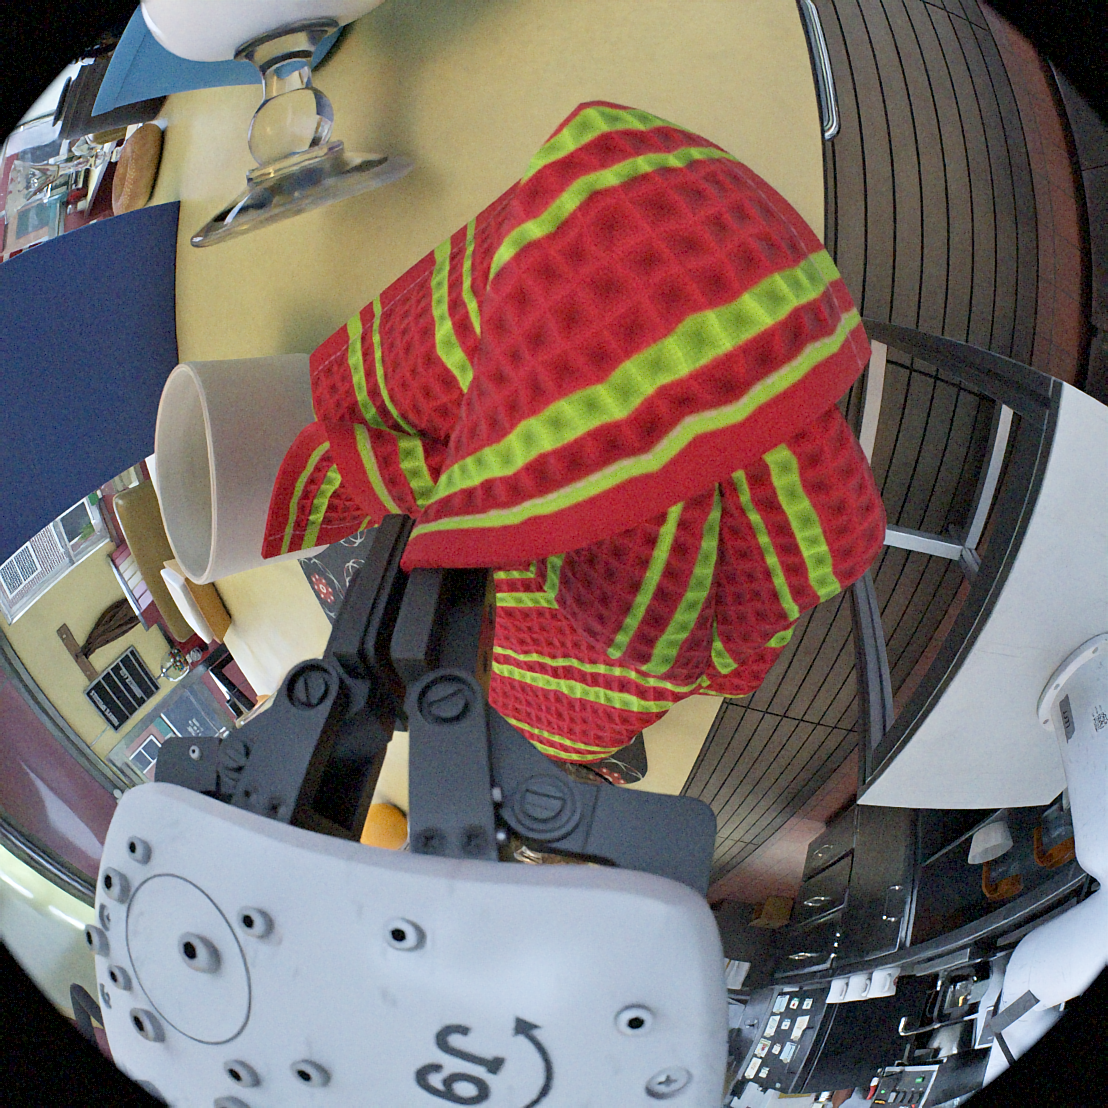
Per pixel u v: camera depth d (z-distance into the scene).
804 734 1.362
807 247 0.054
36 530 0.135
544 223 0.050
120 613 1.723
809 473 0.073
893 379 0.741
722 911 2.460
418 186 0.103
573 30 0.056
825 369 0.057
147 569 0.649
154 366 0.202
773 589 0.096
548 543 0.075
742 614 0.108
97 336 0.140
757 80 0.052
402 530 0.093
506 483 0.077
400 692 0.082
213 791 0.053
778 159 0.065
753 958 2.019
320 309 0.144
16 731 0.749
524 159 0.088
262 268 0.145
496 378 0.069
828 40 0.301
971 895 0.499
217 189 0.128
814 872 1.287
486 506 0.082
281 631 0.348
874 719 0.423
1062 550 0.158
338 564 0.227
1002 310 0.495
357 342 0.113
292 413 0.122
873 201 0.544
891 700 0.440
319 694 0.064
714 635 0.120
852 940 0.709
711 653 0.124
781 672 1.275
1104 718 0.105
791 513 0.082
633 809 0.058
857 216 0.586
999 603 0.205
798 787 1.523
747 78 0.053
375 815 0.496
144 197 0.140
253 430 0.109
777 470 0.077
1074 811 0.096
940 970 0.318
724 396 0.058
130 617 1.793
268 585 0.307
